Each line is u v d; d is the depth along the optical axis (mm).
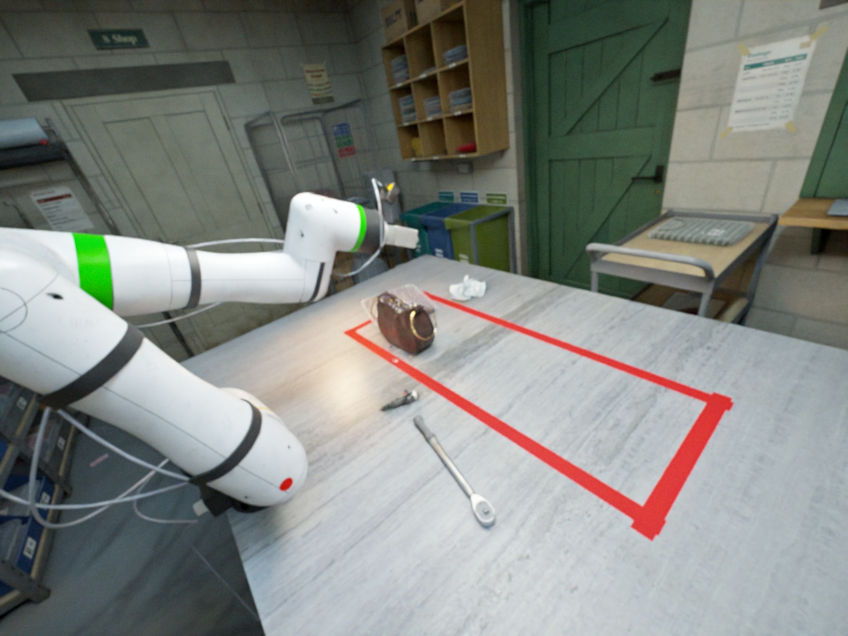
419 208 3142
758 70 1378
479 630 512
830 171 1332
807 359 852
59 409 376
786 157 1421
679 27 1615
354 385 1070
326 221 696
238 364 1302
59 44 2184
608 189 2170
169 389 435
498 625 513
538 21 2073
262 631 1276
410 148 2919
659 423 766
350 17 3122
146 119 2530
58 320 346
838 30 1200
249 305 3318
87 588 1525
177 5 2449
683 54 1587
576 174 2307
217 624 1320
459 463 765
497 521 643
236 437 498
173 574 1514
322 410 995
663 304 1737
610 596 520
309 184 3331
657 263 1348
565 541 595
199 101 2669
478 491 701
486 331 1207
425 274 1763
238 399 539
